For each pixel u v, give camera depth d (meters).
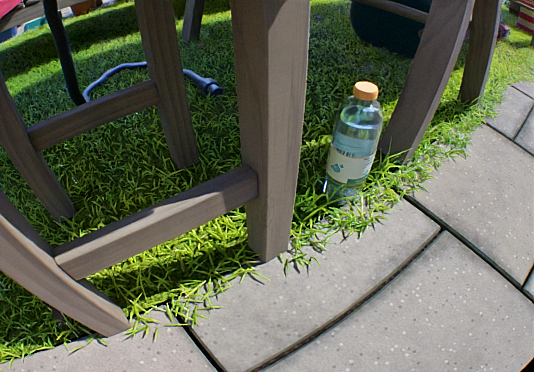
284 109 0.251
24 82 0.926
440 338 0.299
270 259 0.424
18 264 0.188
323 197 0.514
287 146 0.283
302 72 0.236
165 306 0.376
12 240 0.174
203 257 0.437
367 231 0.455
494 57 1.017
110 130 0.684
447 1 0.376
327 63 0.898
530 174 0.508
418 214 0.469
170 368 0.303
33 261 0.195
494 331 0.281
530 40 1.337
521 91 0.801
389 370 0.279
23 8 0.824
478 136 0.616
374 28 0.939
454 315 0.321
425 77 0.456
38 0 0.839
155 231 0.270
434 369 0.264
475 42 0.559
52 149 0.643
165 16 0.383
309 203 0.506
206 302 0.380
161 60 0.422
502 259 0.373
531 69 0.967
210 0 1.572
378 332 0.326
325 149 0.592
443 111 0.692
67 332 0.331
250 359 0.314
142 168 0.585
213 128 0.670
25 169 0.391
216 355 0.320
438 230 0.443
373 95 0.365
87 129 0.430
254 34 0.204
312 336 0.348
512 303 0.306
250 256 0.436
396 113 0.521
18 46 1.303
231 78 0.826
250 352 0.322
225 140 0.638
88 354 0.307
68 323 0.326
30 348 0.298
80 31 1.310
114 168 0.577
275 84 0.229
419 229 0.446
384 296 0.366
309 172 0.560
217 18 1.283
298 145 0.291
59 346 0.310
